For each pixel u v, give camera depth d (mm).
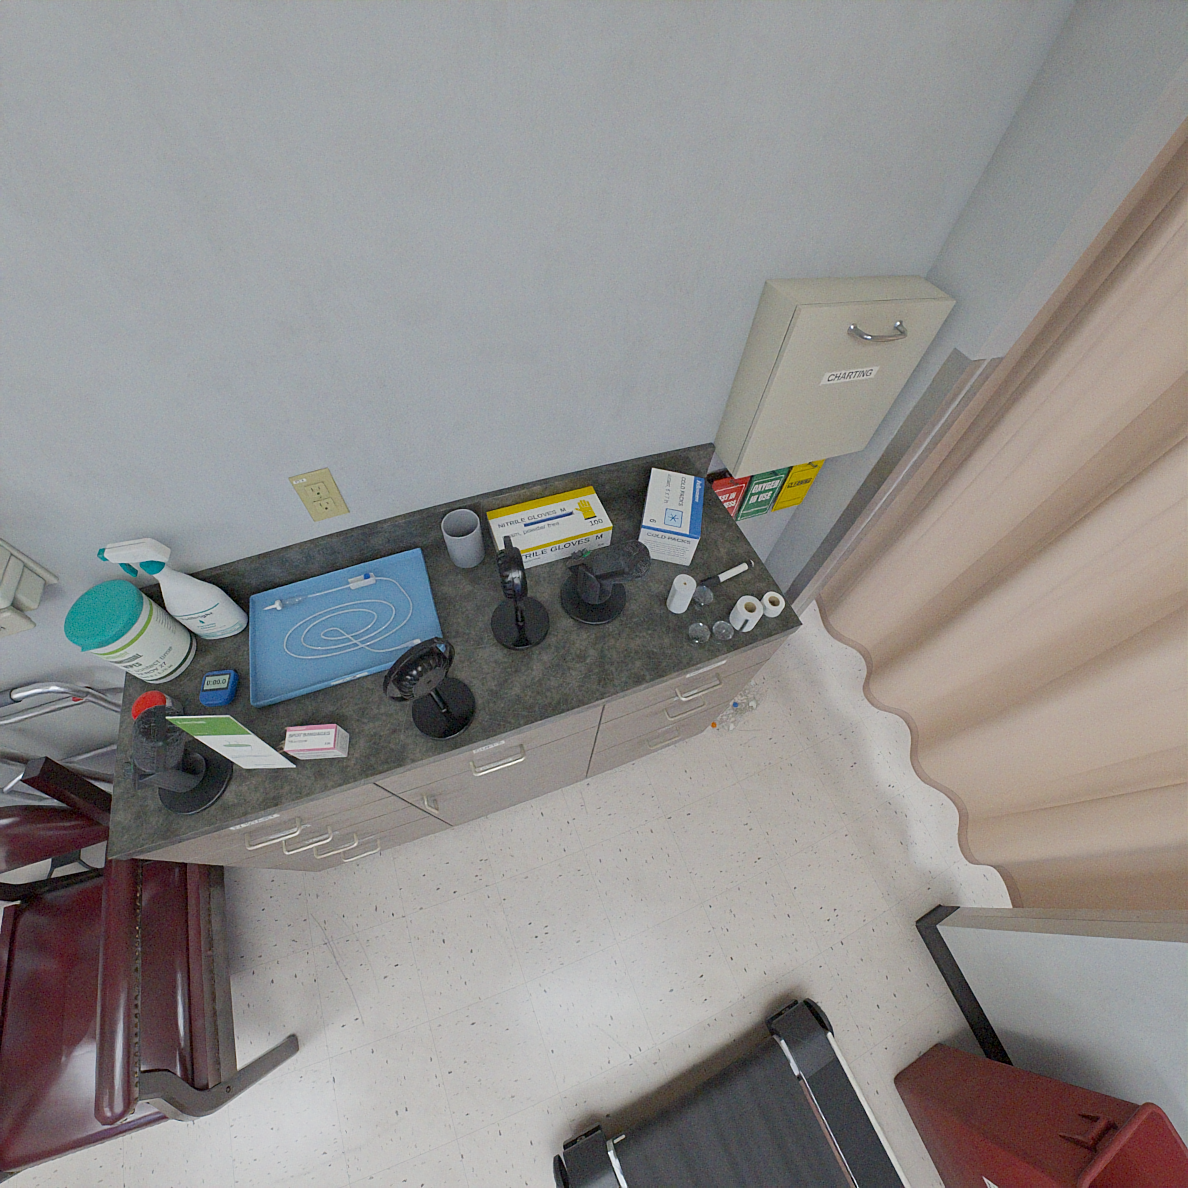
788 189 654
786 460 1079
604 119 510
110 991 723
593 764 1368
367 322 610
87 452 579
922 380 975
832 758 1720
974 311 823
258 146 417
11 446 528
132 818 681
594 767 1414
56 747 1068
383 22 378
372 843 1229
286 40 363
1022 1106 872
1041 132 626
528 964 1325
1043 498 2159
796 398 910
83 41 311
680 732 1364
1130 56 504
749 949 1375
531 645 892
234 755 691
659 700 1036
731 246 707
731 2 447
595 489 1062
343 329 604
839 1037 1248
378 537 928
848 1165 970
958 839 1572
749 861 1518
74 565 704
